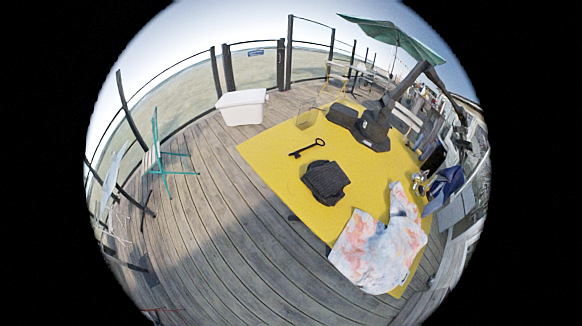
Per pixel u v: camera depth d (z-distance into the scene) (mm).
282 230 935
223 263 740
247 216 985
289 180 327
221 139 1502
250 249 833
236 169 1245
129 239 468
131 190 918
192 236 823
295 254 828
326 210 283
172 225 836
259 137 417
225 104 1290
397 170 359
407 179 337
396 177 341
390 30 812
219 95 1623
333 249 219
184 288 487
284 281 700
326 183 274
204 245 800
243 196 1084
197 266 674
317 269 756
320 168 302
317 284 682
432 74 97
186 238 800
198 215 944
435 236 684
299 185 319
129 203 785
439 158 240
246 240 871
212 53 1031
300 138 419
